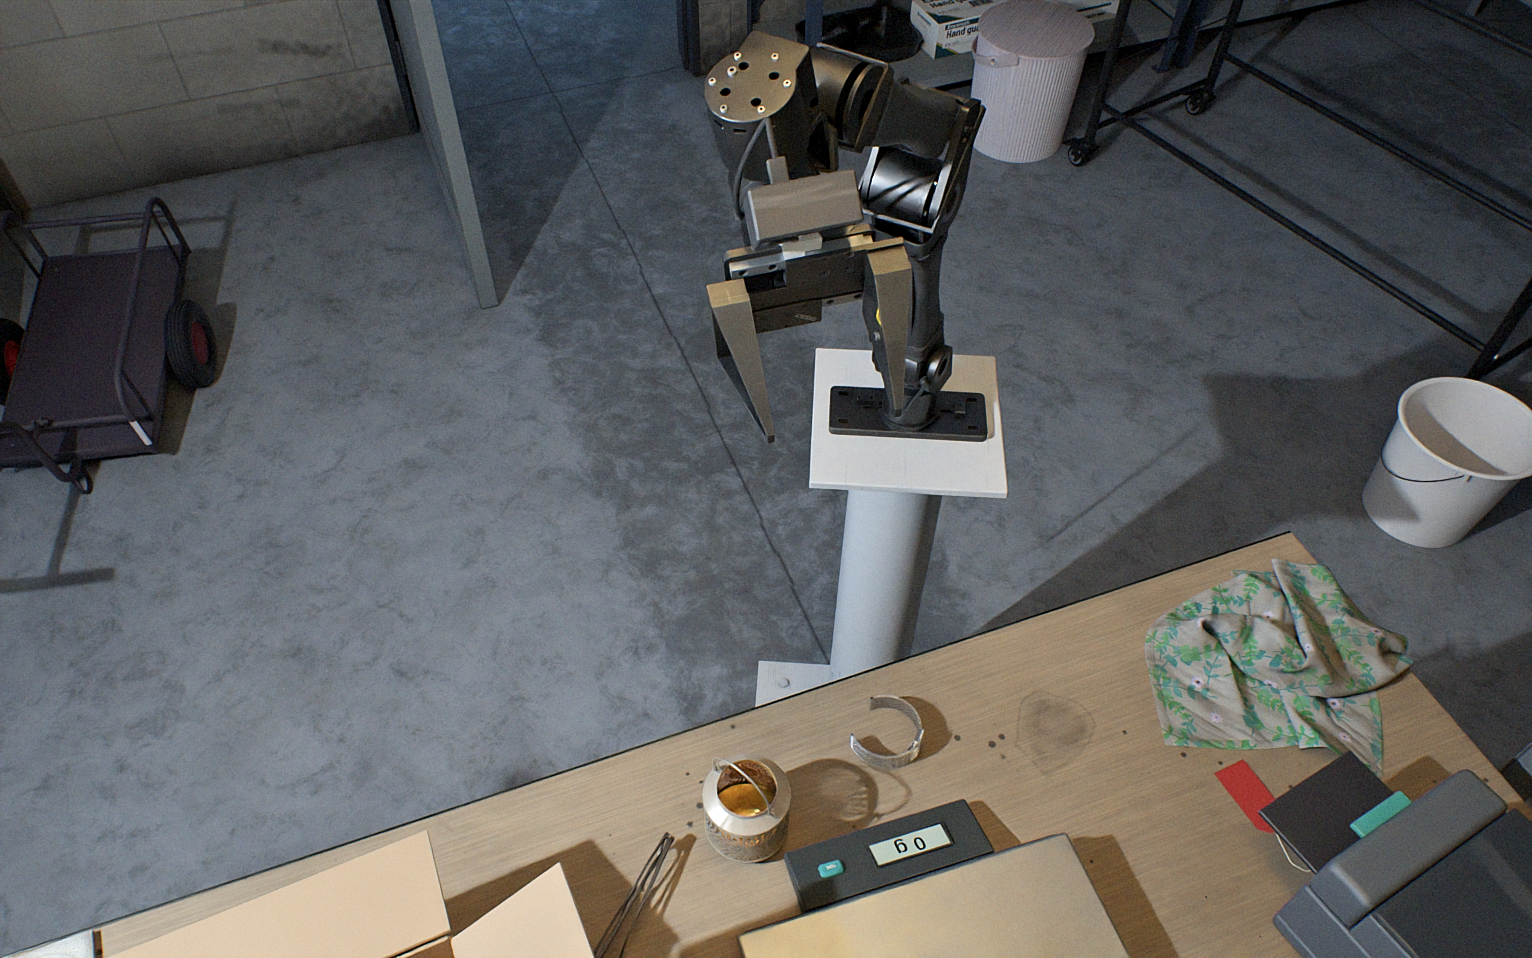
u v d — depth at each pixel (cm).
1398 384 269.8
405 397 269.1
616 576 235.3
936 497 144.5
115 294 271.5
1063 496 248.4
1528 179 321.7
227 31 301.0
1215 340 280.0
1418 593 231.4
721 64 72.6
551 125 342.4
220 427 263.2
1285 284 293.3
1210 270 297.1
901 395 74.6
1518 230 307.0
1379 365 274.0
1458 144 333.0
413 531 243.2
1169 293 291.3
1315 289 292.0
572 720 214.1
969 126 100.1
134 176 320.3
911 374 126.6
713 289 73.0
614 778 109.4
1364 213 312.2
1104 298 290.3
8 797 204.8
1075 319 285.2
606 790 108.6
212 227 311.5
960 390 141.6
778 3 351.2
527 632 226.7
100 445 246.8
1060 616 121.0
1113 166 327.1
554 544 240.8
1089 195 318.3
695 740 112.0
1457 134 336.3
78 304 269.6
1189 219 311.0
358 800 204.0
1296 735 111.3
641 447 258.4
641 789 108.7
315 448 258.8
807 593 232.3
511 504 247.9
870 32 346.2
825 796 108.1
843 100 80.7
